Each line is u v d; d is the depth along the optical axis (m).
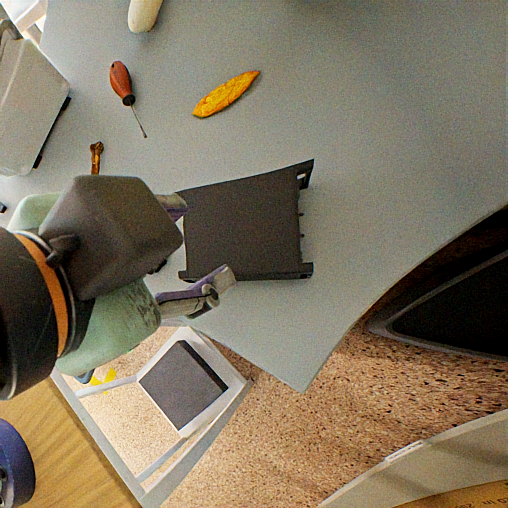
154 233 0.057
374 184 0.172
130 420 1.556
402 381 0.754
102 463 0.347
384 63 0.174
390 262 0.169
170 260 0.299
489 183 0.153
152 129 0.291
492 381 0.686
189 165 0.268
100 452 0.360
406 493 0.693
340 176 0.182
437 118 0.162
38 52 0.300
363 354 0.802
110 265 0.056
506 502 0.597
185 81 0.255
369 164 0.174
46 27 0.406
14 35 0.287
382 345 0.773
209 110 0.237
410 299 0.628
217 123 0.239
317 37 0.193
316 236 0.194
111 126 0.332
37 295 0.058
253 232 0.200
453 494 0.649
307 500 0.922
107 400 1.662
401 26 0.173
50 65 0.321
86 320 0.073
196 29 0.246
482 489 0.629
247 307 0.245
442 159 0.160
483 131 0.155
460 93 0.160
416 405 0.743
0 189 0.518
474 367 0.695
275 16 0.208
